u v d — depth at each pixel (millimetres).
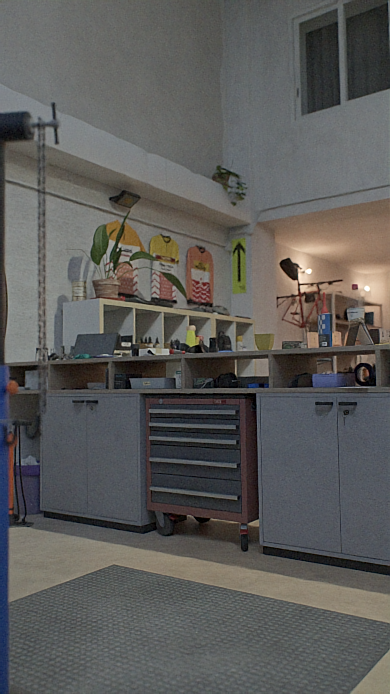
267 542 3009
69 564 2935
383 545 2683
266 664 1864
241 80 6888
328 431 2849
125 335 4830
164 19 6105
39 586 2624
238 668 1840
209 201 6103
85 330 4557
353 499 2768
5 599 1353
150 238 5767
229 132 6956
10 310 4436
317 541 2860
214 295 6601
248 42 6894
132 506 3517
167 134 6057
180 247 6144
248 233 6710
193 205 6047
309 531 2885
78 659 1917
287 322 7956
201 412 3253
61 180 4894
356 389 2774
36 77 4735
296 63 6681
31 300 4594
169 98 6111
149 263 5738
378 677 1777
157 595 2481
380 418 2711
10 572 2826
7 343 4401
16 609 2352
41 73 4777
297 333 8176
